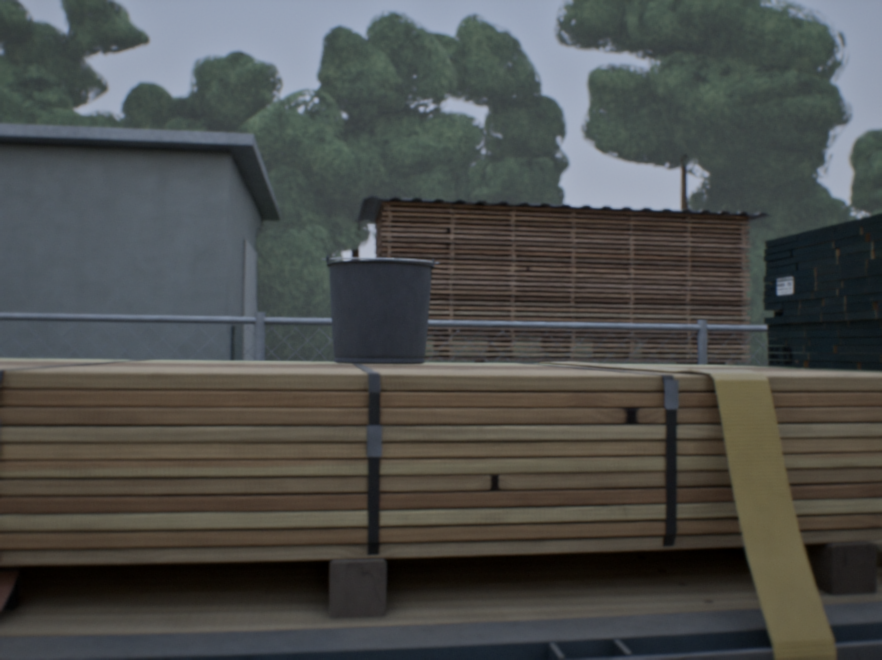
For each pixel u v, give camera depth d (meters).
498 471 1.279
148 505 1.194
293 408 1.237
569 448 1.299
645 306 7.481
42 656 1.049
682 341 7.528
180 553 1.209
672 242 7.703
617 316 7.438
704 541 1.336
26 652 1.061
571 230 7.397
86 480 1.186
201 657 1.072
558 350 7.341
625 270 7.462
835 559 1.357
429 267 2.108
